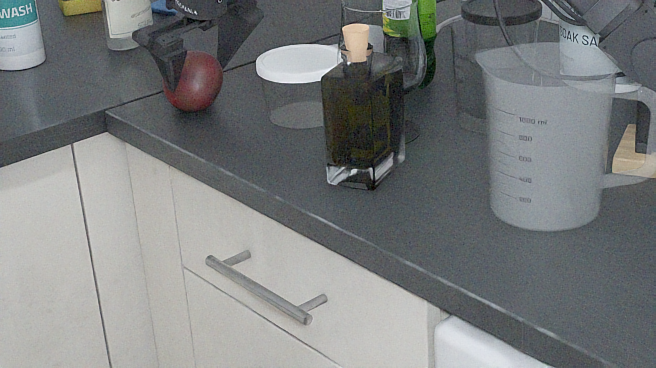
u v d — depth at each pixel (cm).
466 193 104.0
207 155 115.5
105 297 140.5
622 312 84.1
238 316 124.1
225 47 126.4
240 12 123.4
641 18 99.5
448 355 93.5
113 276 140.3
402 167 110.1
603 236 95.0
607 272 89.6
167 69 121.3
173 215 128.4
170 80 122.3
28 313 133.5
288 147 116.2
